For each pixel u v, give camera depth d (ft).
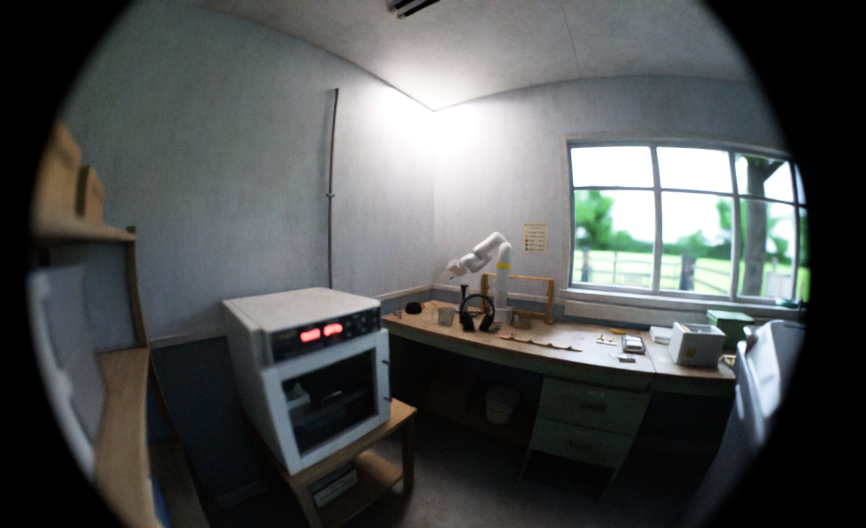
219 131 2.643
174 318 2.394
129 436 0.775
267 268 3.499
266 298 3.104
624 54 2.821
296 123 3.584
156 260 2.192
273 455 2.334
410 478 3.685
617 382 2.755
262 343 2.024
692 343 2.216
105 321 1.598
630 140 3.821
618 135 3.823
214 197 2.761
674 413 3.218
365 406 3.420
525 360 3.648
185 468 1.734
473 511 3.153
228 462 2.754
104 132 1.333
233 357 2.723
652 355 2.782
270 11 2.385
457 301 6.551
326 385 3.221
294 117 3.534
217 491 2.462
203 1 1.643
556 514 2.744
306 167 3.861
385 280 5.551
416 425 5.732
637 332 3.753
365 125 4.736
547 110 4.675
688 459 2.607
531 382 5.411
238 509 2.556
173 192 2.291
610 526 2.102
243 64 2.637
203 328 2.724
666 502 1.976
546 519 2.697
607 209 105.907
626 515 2.169
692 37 1.544
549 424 3.315
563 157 4.631
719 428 2.362
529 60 3.862
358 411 3.285
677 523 0.999
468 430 5.477
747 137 1.877
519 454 4.465
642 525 1.809
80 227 0.518
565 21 2.568
